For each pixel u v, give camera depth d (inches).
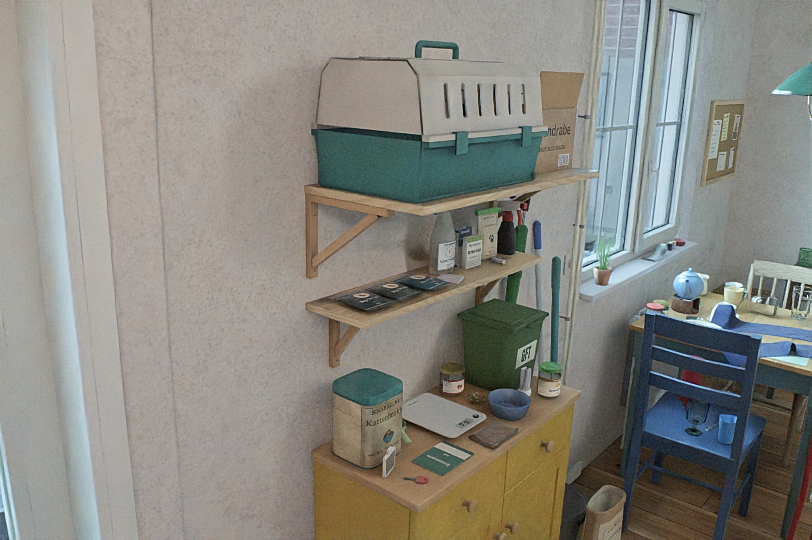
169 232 53.96
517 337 81.28
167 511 54.09
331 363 70.57
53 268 46.69
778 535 112.56
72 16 41.24
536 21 87.95
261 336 63.35
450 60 62.23
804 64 156.82
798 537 112.04
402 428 73.13
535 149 68.42
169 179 53.04
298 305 66.13
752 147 167.60
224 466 62.99
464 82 58.29
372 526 67.35
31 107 44.31
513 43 84.96
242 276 60.32
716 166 156.58
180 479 59.44
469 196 60.42
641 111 126.23
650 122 127.06
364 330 74.25
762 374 109.28
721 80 149.31
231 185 57.55
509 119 63.72
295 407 68.55
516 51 85.81
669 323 101.47
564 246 106.36
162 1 49.61
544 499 85.72
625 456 127.39
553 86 72.25
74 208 43.80
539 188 68.78
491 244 82.72
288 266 64.18
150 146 46.98
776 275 144.00
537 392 84.70
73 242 44.19
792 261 166.74
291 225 63.46
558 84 72.89
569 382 118.09
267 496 68.00
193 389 58.68
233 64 55.31
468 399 81.77
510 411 77.11
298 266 65.14
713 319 121.59
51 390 50.49
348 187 60.86
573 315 110.08
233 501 64.67
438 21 73.40
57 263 46.12
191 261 56.04
